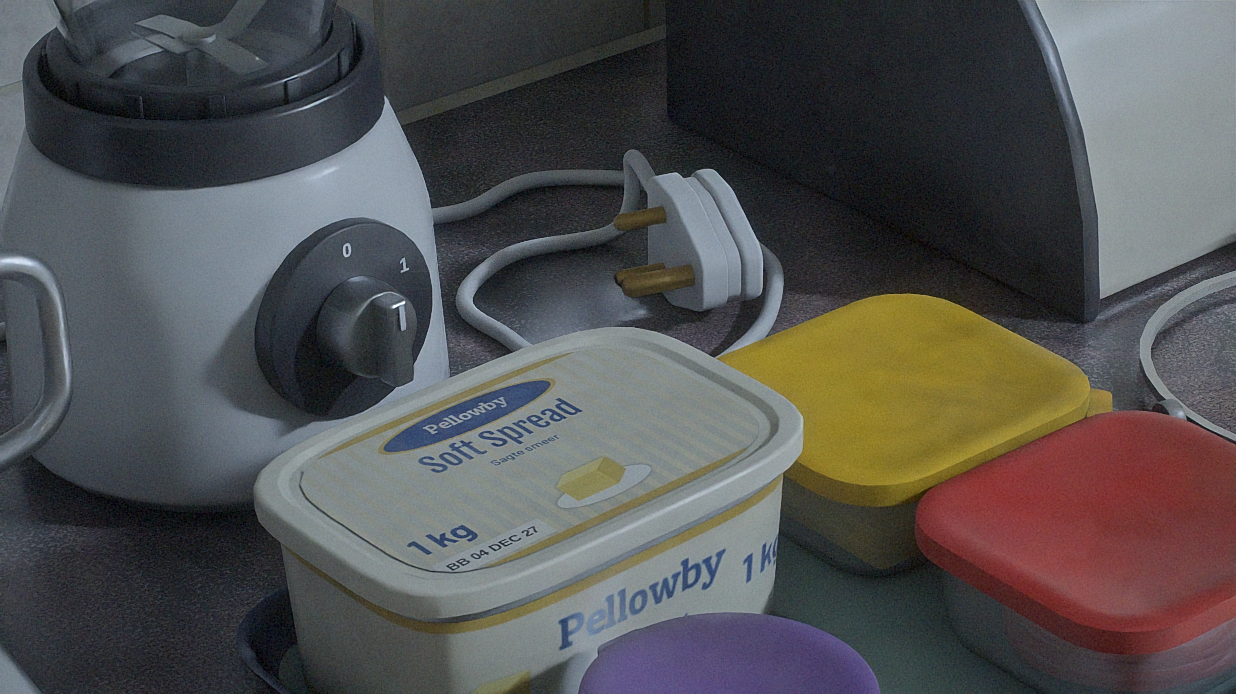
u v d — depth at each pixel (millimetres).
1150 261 1278
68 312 1115
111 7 1163
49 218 1114
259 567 1117
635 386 1060
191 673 1060
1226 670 1043
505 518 988
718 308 1280
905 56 1294
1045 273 1268
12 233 1135
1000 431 1089
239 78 1148
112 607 1097
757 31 1367
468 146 1421
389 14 1425
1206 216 1292
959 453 1076
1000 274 1290
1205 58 1280
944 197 1303
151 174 1092
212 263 1096
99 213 1101
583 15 1497
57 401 988
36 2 1308
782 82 1365
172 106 1089
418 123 1444
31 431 987
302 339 1109
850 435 1093
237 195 1095
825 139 1353
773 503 1035
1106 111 1250
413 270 1134
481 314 1265
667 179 1271
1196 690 1033
